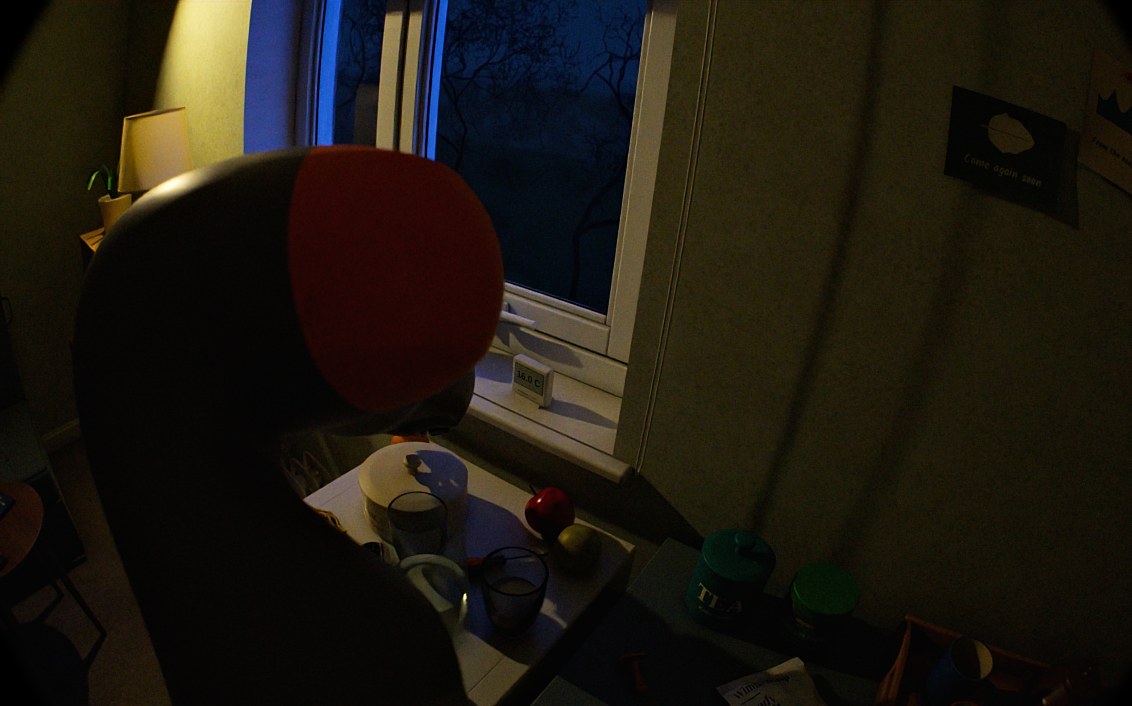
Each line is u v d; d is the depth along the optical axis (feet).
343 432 1.329
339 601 0.592
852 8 1.686
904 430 2.142
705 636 2.339
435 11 3.345
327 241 0.654
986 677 1.651
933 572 2.228
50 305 5.647
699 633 2.354
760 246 2.243
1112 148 1.269
